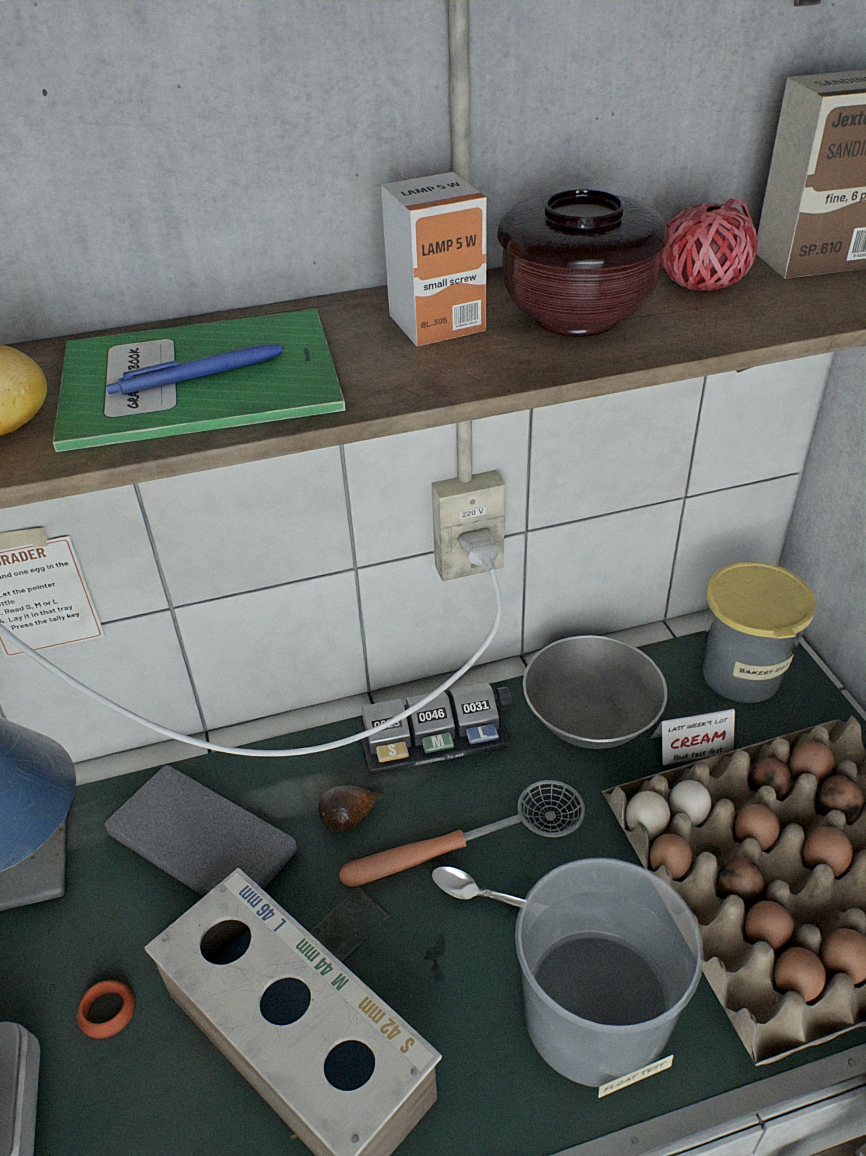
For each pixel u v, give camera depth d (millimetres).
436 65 767
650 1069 822
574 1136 805
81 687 756
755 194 923
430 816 1049
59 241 766
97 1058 865
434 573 1099
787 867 973
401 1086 756
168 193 768
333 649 1127
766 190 858
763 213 869
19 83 692
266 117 754
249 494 960
